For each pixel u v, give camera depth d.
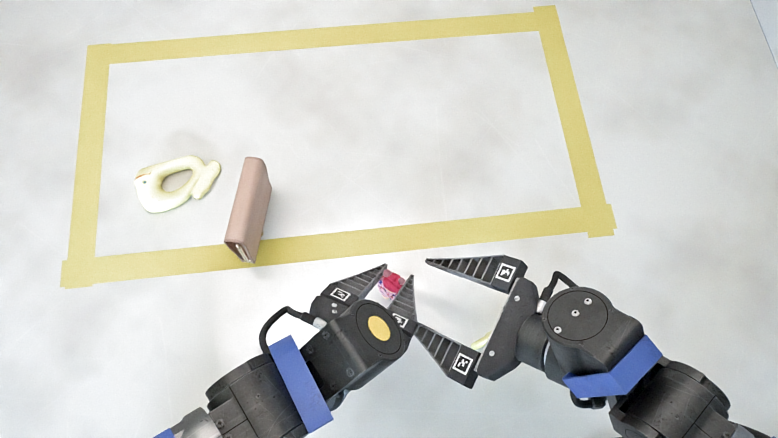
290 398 0.404
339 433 0.690
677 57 0.884
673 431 0.402
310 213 0.789
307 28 0.897
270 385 0.398
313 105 0.848
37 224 0.779
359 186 0.803
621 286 0.757
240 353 0.722
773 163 0.822
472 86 0.862
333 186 0.803
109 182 0.802
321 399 0.405
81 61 0.872
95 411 0.696
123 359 0.718
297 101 0.850
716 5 0.920
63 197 0.794
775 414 0.702
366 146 0.825
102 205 0.790
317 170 0.811
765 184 0.810
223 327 0.733
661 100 0.857
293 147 0.824
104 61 0.872
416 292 0.751
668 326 0.739
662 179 0.811
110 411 0.696
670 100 0.857
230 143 0.825
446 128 0.837
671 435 0.401
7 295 0.745
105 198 0.794
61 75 0.863
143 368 0.714
